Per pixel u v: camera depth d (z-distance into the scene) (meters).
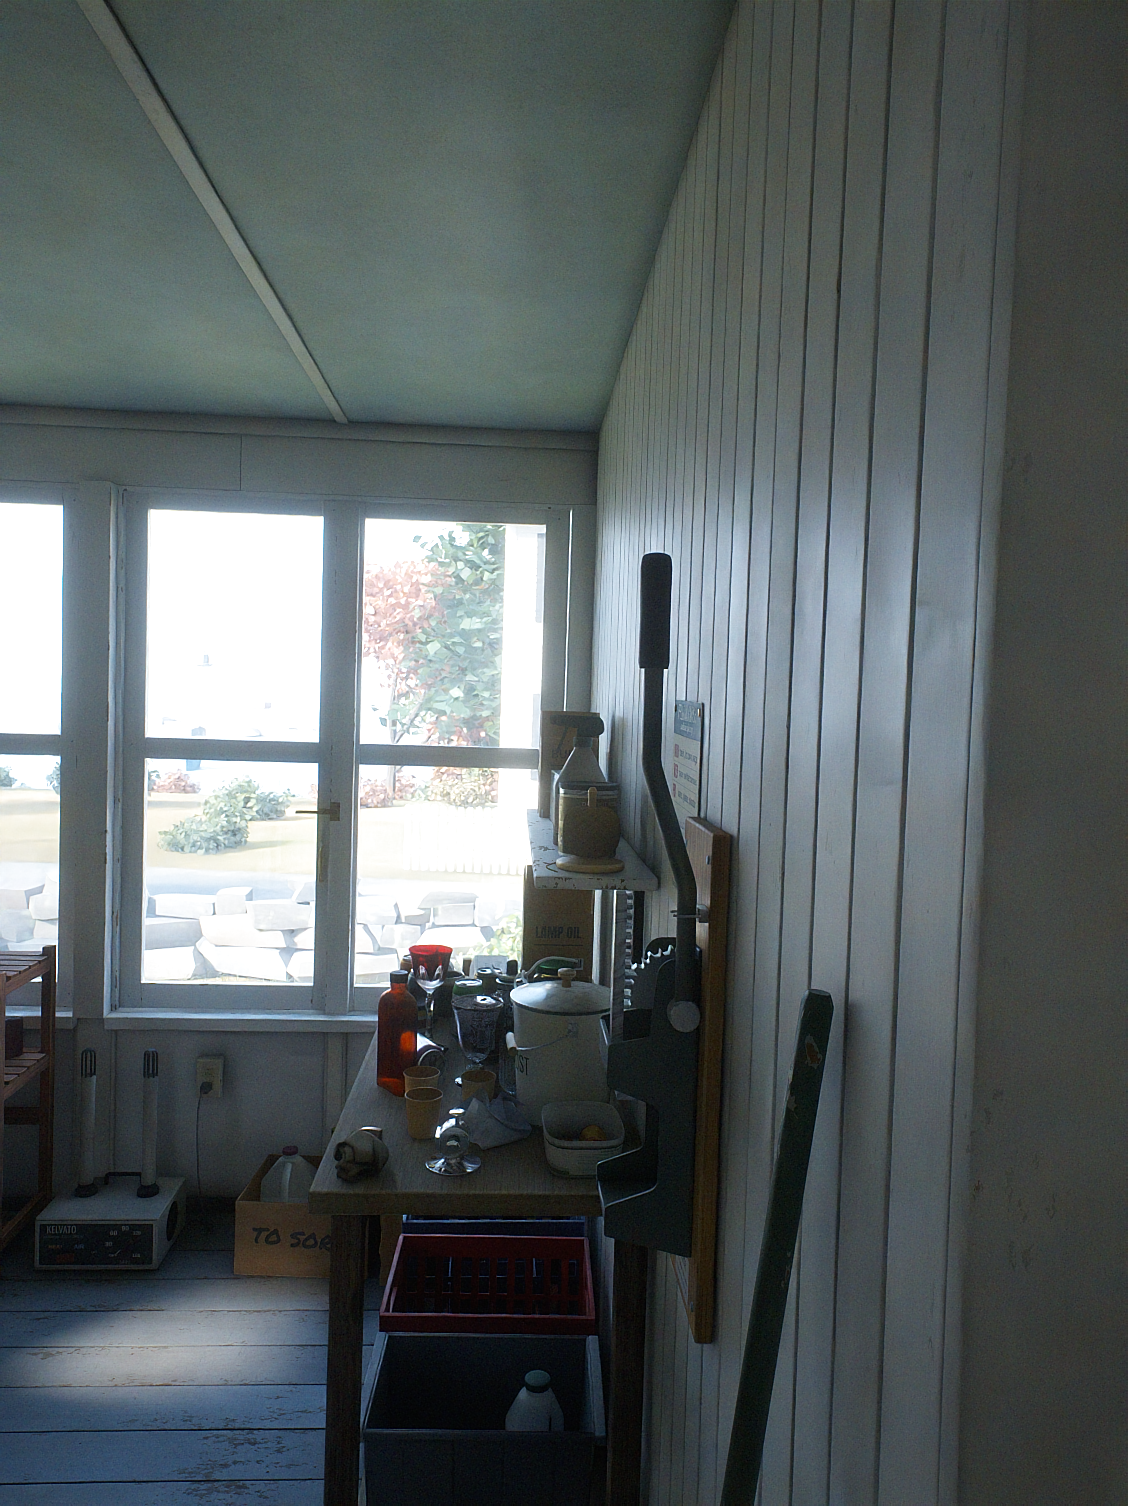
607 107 1.451
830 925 0.765
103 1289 2.795
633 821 1.984
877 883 0.669
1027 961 0.514
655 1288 1.553
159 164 1.653
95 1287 2.803
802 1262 0.812
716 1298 1.122
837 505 0.777
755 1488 0.740
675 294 1.645
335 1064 3.213
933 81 0.620
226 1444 2.235
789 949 0.872
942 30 0.612
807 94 0.898
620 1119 1.650
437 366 2.581
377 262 1.986
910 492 0.633
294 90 1.438
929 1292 0.573
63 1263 2.864
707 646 1.281
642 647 1.101
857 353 0.743
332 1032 3.208
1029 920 0.513
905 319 0.652
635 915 1.769
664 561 1.092
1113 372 0.503
